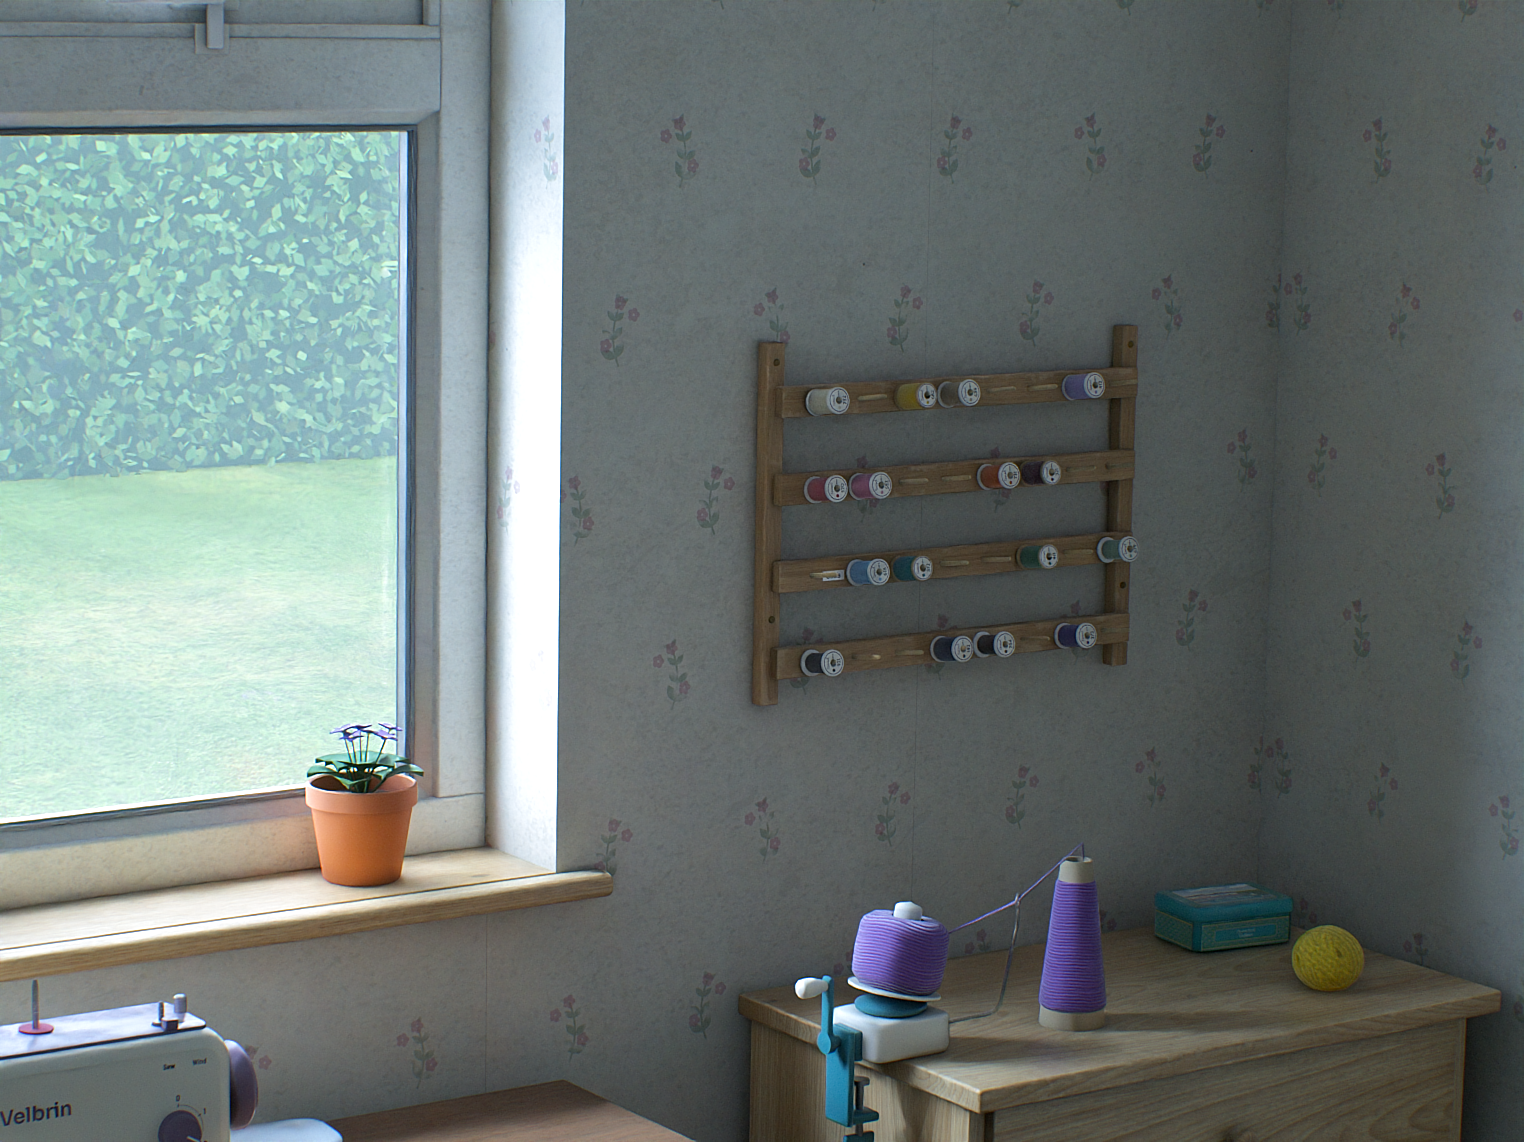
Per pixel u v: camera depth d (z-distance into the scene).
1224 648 4.265
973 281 3.988
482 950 3.752
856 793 3.993
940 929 3.688
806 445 3.893
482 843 3.895
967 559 3.992
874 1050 3.662
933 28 3.912
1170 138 4.116
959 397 3.904
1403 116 4.059
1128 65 4.068
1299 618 4.253
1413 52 4.040
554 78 3.681
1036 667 4.111
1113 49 4.053
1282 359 4.245
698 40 3.749
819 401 3.821
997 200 3.991
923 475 3.943
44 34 3.499
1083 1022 3.791
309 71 3.659
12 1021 3.468
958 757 4.066
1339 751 4.215
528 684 3.806
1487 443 3.992
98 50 3.530
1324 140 4.163
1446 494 4.048
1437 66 4.012
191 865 3.705
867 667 3.935
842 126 3.864
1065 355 4.074
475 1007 3.756
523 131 3.736
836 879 3.994
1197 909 4.096
